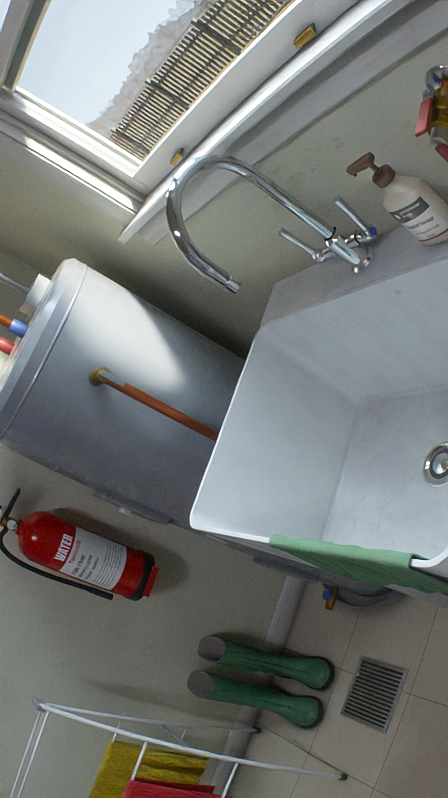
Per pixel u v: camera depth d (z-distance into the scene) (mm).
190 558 1769
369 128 746
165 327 1253
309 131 796
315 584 1924
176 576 1736
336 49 596
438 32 537
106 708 1549
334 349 1121
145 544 1696
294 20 650
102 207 1166
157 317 1262
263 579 1901
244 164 813
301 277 1109
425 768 1182
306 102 727
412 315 907
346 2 595
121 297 1218
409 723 1308
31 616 1481
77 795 1442
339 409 1233
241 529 1078
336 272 999
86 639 1555
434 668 1346
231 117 846
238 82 794
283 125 785
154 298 1536
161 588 1704
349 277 952
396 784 1219
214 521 1053
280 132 801
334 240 890
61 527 1420
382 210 902
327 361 1178
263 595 1893
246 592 1860
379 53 602
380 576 725
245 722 1778
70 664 1516
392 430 1143
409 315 910
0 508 1385
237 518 1078
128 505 1297
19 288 1265
